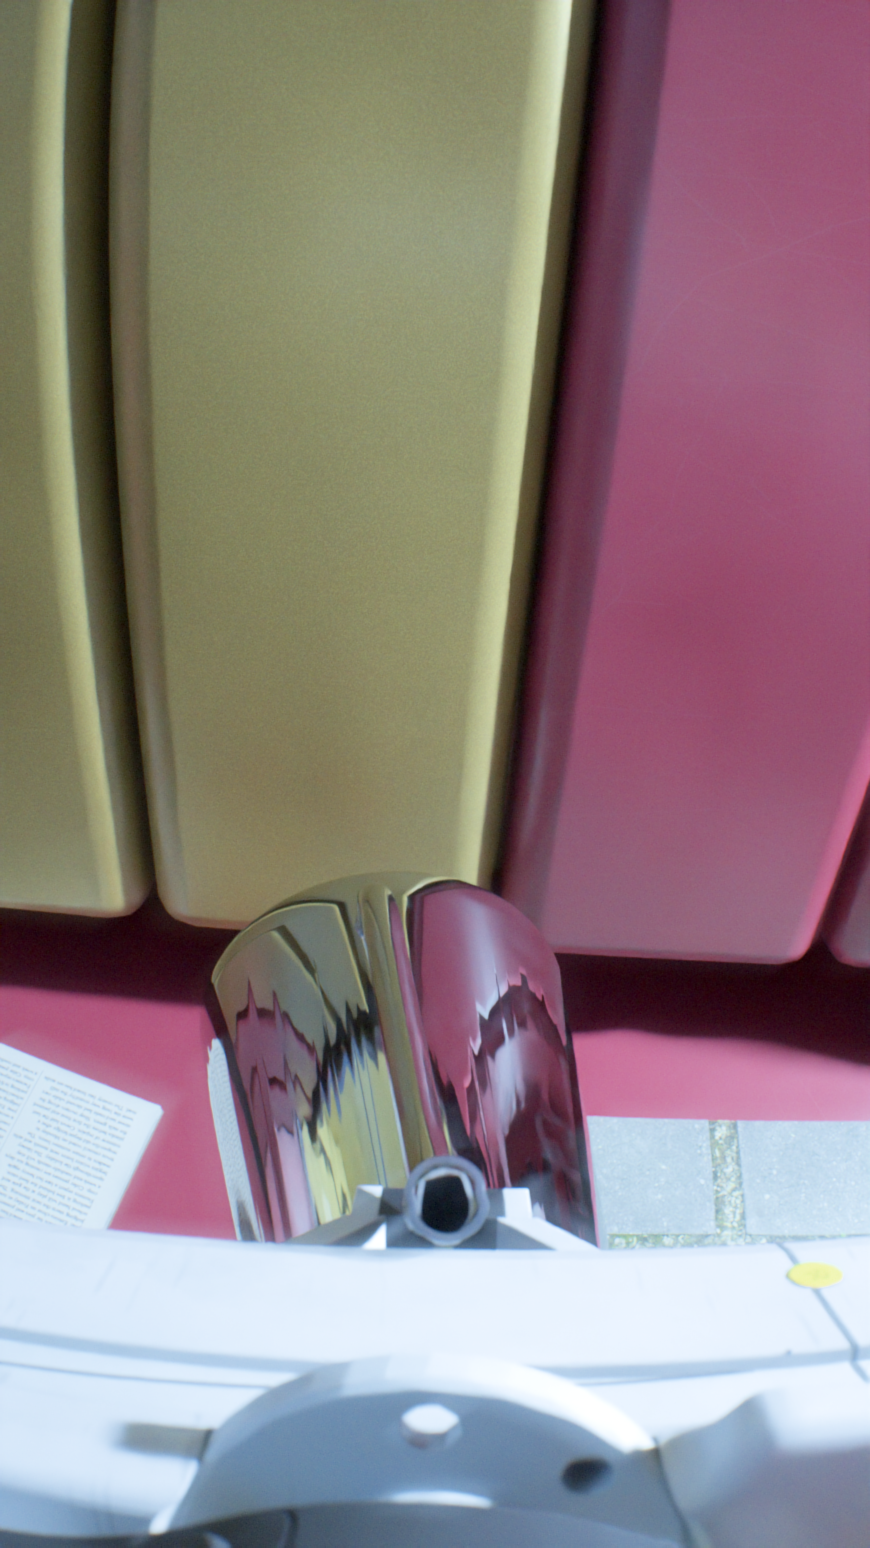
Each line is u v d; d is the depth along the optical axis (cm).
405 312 35.7
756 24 29.1
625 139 32.2
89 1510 11.1
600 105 32.3
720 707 44.7
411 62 30.5
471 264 34.6
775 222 33.3
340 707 45.1
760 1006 60.3
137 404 37.8
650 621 42.5
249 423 38.1
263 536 40.7
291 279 35.0
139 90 30.9
